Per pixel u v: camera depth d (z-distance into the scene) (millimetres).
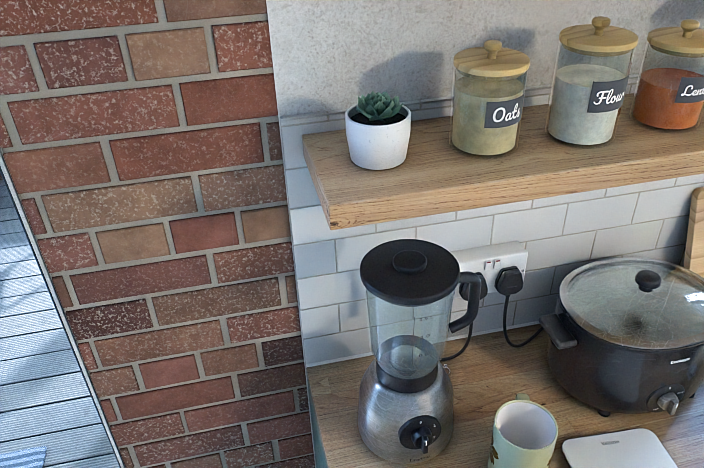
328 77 925
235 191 998
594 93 834
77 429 2246
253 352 1202
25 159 893
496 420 984
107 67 848
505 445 942
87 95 863
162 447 1294
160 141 923
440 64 954
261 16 861
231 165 971
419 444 983
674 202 1216
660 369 1031
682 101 886
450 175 830
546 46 977
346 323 1199
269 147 970
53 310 2800
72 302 1051
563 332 1084
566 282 1142
